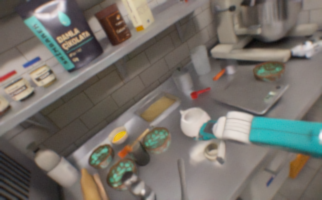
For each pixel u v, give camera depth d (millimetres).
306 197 1157
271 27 863
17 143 803
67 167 814
